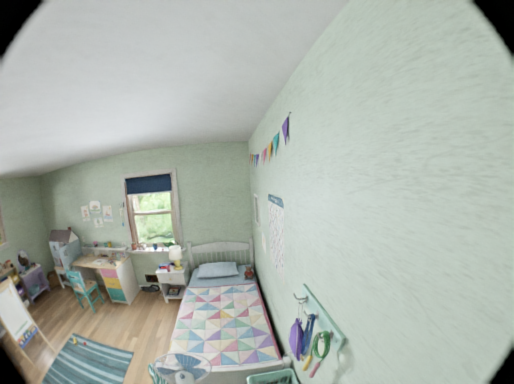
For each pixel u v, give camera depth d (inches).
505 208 2.72
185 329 55.74
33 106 12.44
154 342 62.51
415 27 5.14
